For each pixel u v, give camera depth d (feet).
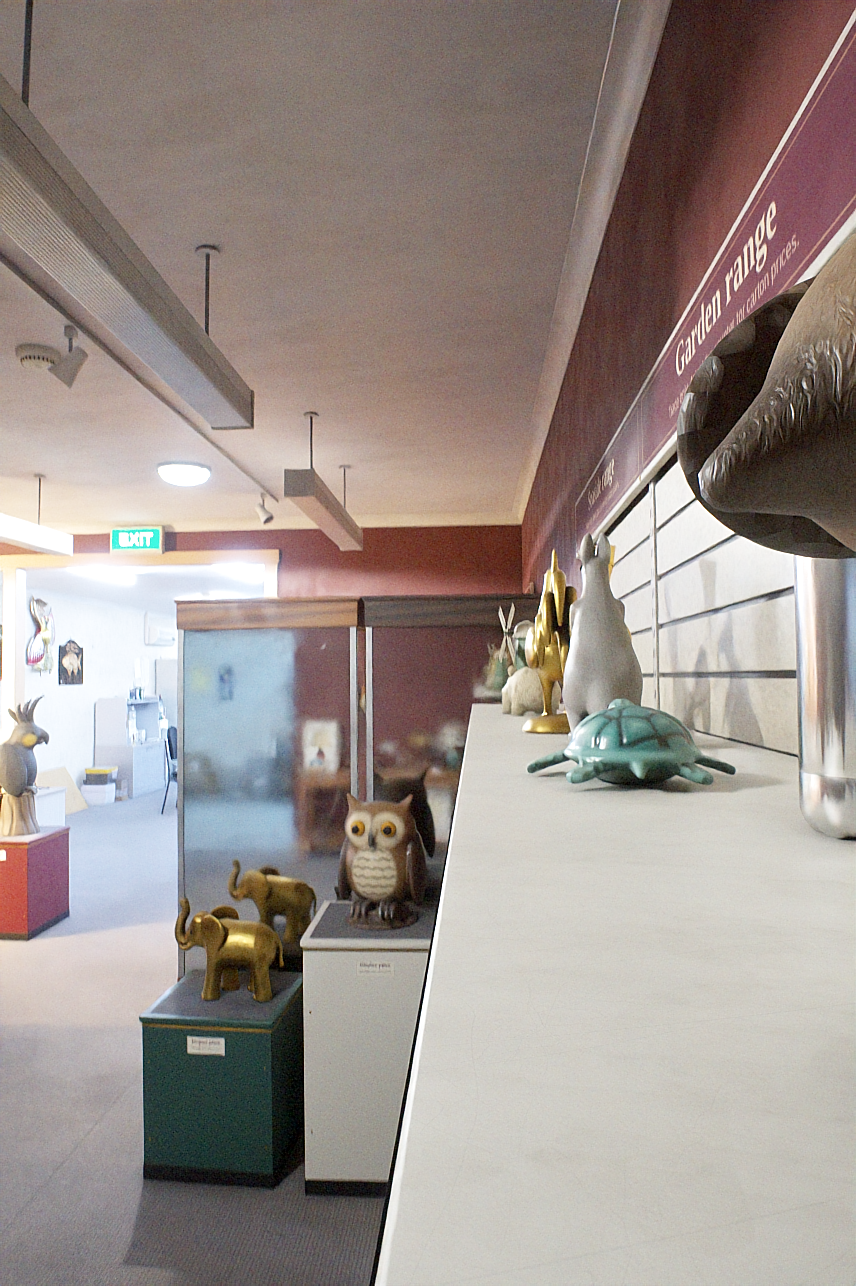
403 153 5.445
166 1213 7.862
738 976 0.667
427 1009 0.611
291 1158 8.815
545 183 5.795
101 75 4.660
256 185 5.786
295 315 7.925
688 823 1.366
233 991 9.142
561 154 5.463
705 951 0.730
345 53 4.533
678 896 0.915
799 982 0.651
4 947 15.864
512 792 1.758
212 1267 7.113
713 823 1.363
